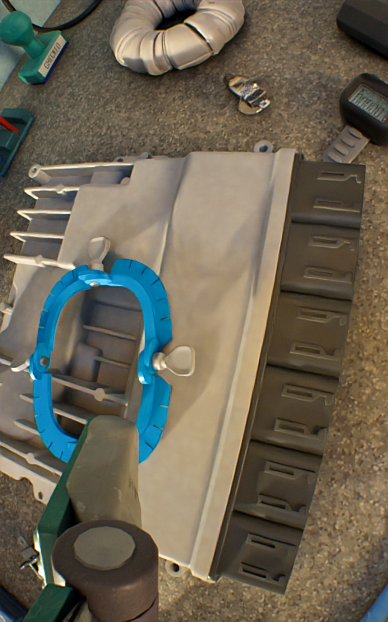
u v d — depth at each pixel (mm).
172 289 177
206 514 148
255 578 137
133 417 171
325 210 159
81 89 295
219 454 153
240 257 169
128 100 271
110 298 220
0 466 234
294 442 145
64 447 180
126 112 269
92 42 307
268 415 150
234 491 147
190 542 149
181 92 255
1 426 215
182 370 158
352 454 172
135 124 263
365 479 167
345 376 181
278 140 220
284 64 230
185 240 180
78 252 209
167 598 186
